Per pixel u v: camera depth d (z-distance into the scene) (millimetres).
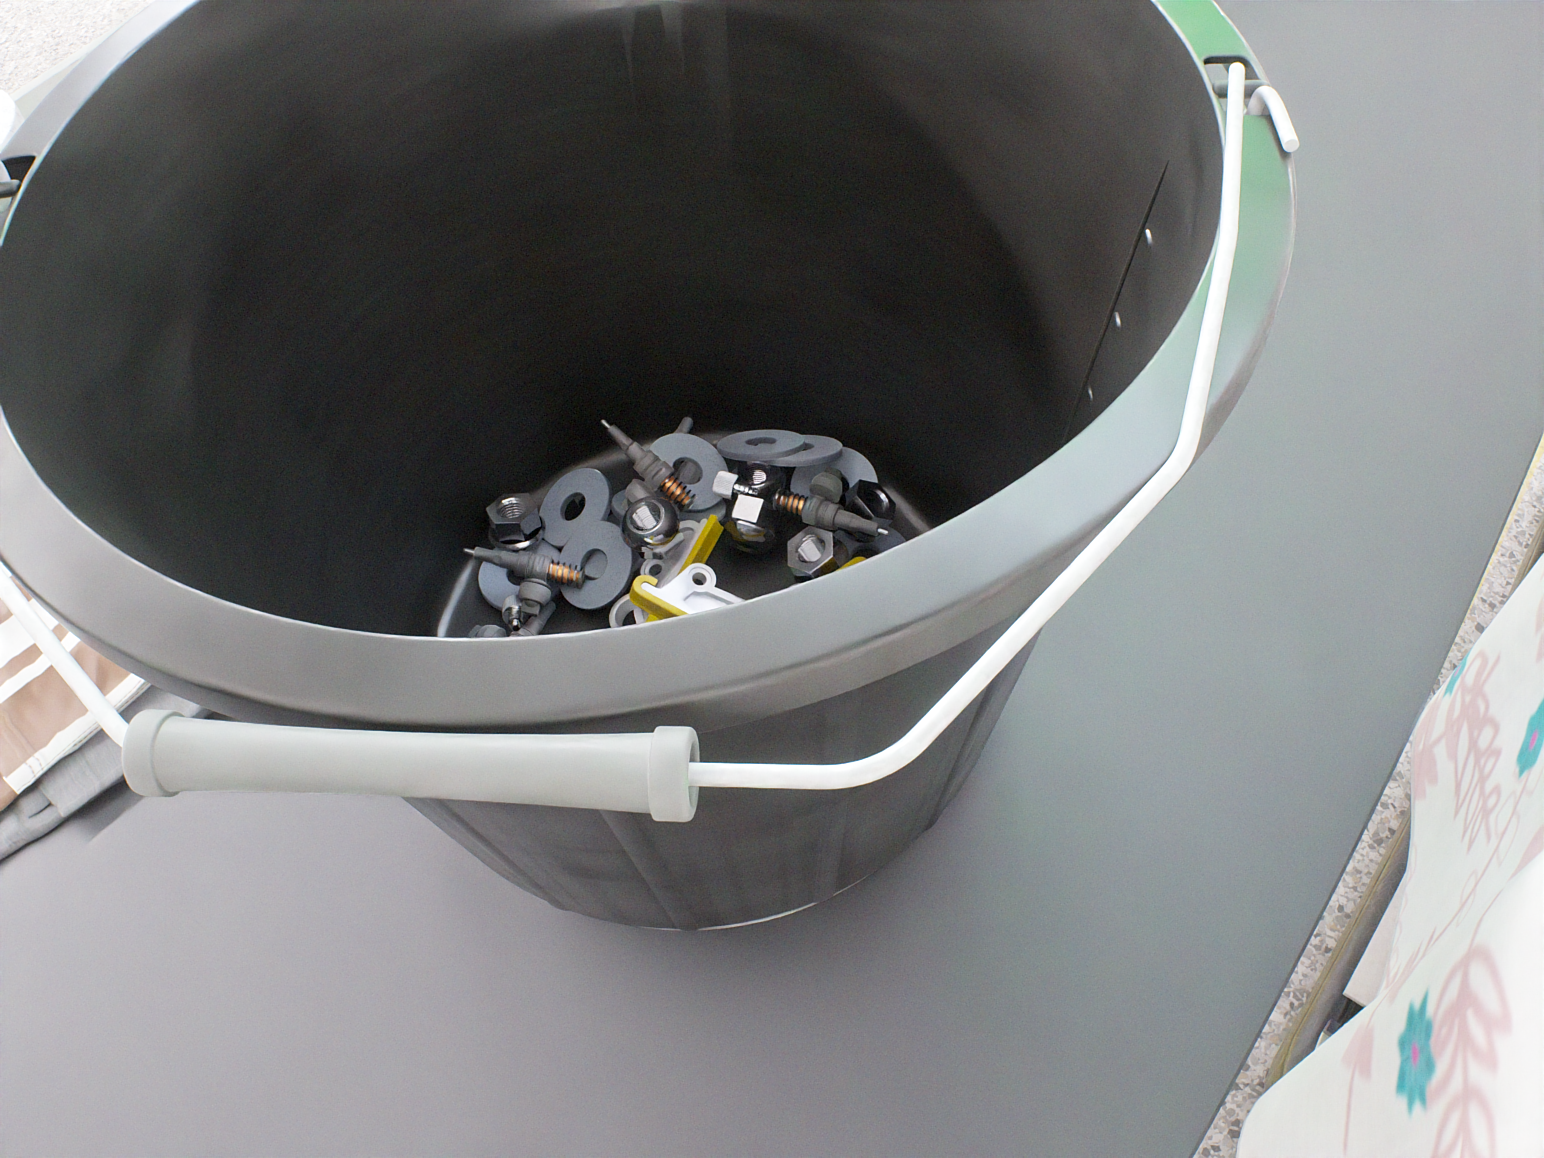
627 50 433
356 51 395
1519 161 676
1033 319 415
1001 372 446
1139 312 330
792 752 283
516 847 345
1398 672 493
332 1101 422
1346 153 684
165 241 356
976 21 379
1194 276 270
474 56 419
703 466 529
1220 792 469
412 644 210
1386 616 508
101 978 451
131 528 292
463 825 336
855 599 210
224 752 198
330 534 444
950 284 452
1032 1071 415
